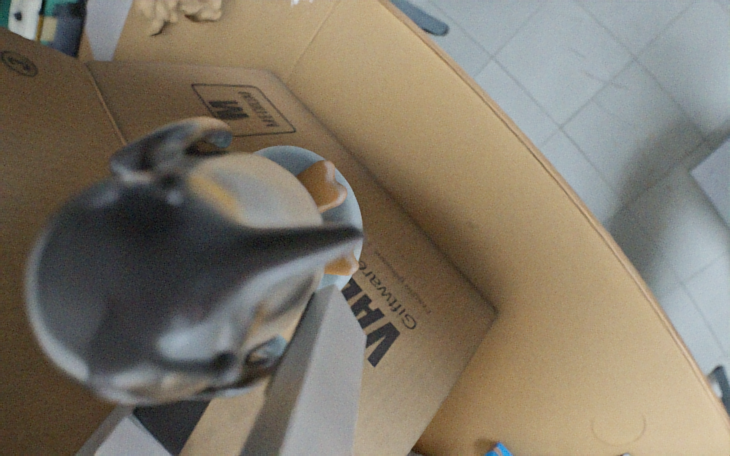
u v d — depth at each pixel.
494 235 0.336
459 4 1.099
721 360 0.899
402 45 0.336
